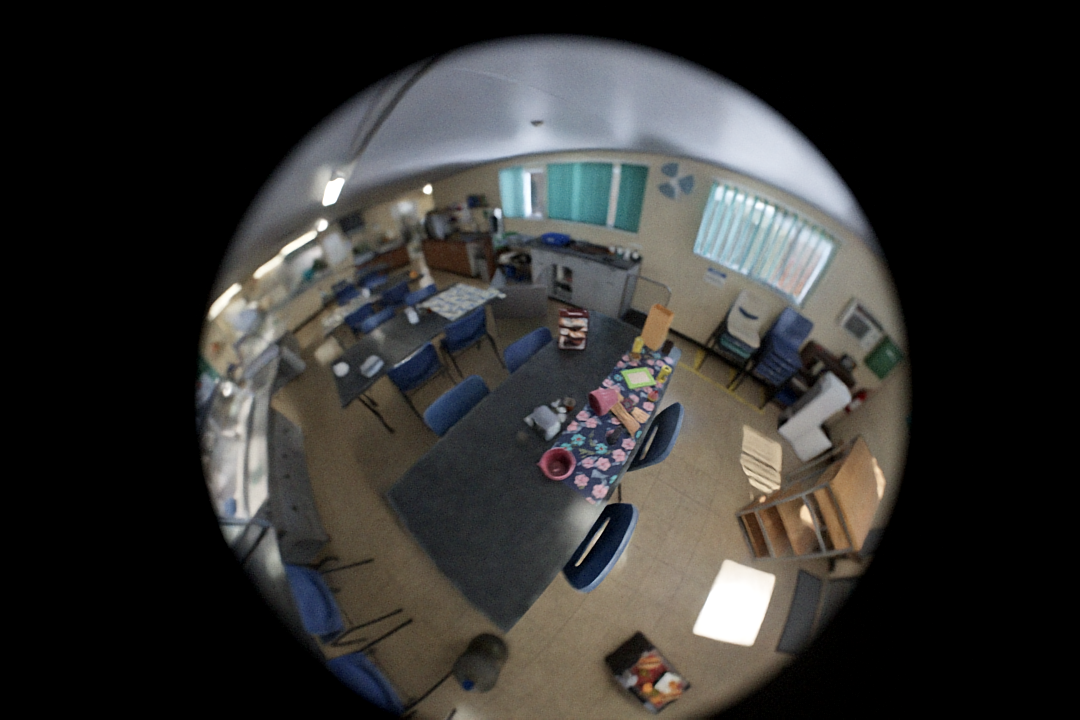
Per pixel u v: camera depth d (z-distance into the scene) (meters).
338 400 2.093
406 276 2.732
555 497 0.894
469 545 0.747
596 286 2.648
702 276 2.070
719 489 1.510
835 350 1.263
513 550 0.747
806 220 0.846
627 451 1.027
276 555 0.451
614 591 1.105
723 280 1.918
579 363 1.409
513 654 0.813
